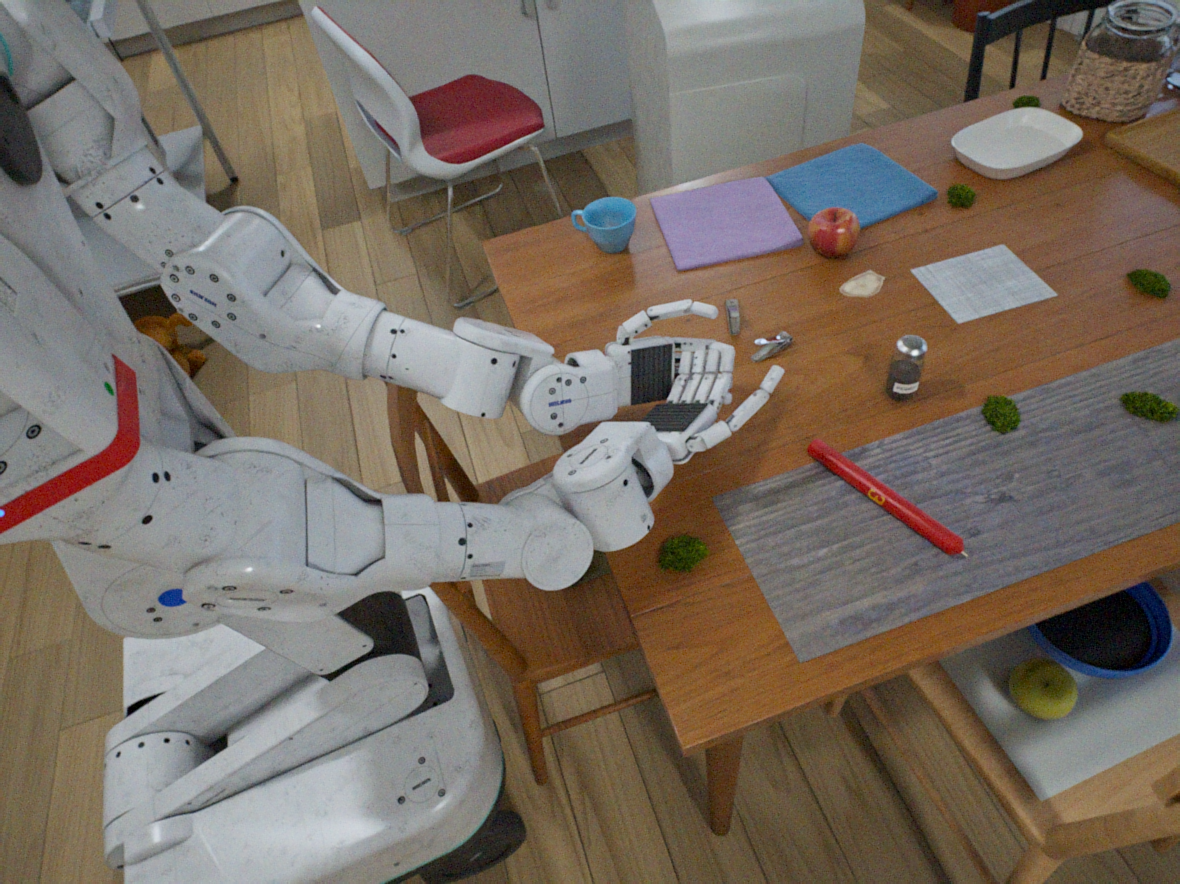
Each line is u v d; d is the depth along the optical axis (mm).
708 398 923
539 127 2171
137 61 3910
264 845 1078
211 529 572
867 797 1378
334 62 2356
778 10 1447
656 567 877
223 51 3869
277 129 3267
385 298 2449
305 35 3883
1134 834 750
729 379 920
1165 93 1373
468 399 849
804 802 1384
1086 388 971
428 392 860
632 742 1485
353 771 1129
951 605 808
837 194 1283
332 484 690
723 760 1022
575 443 1007
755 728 769
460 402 851
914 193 1252
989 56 2995
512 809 1431
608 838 1382
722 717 761
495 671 1608
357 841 1068
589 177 2764
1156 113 1337
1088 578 811
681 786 1424
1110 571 813
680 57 1457
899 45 3133
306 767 1141
